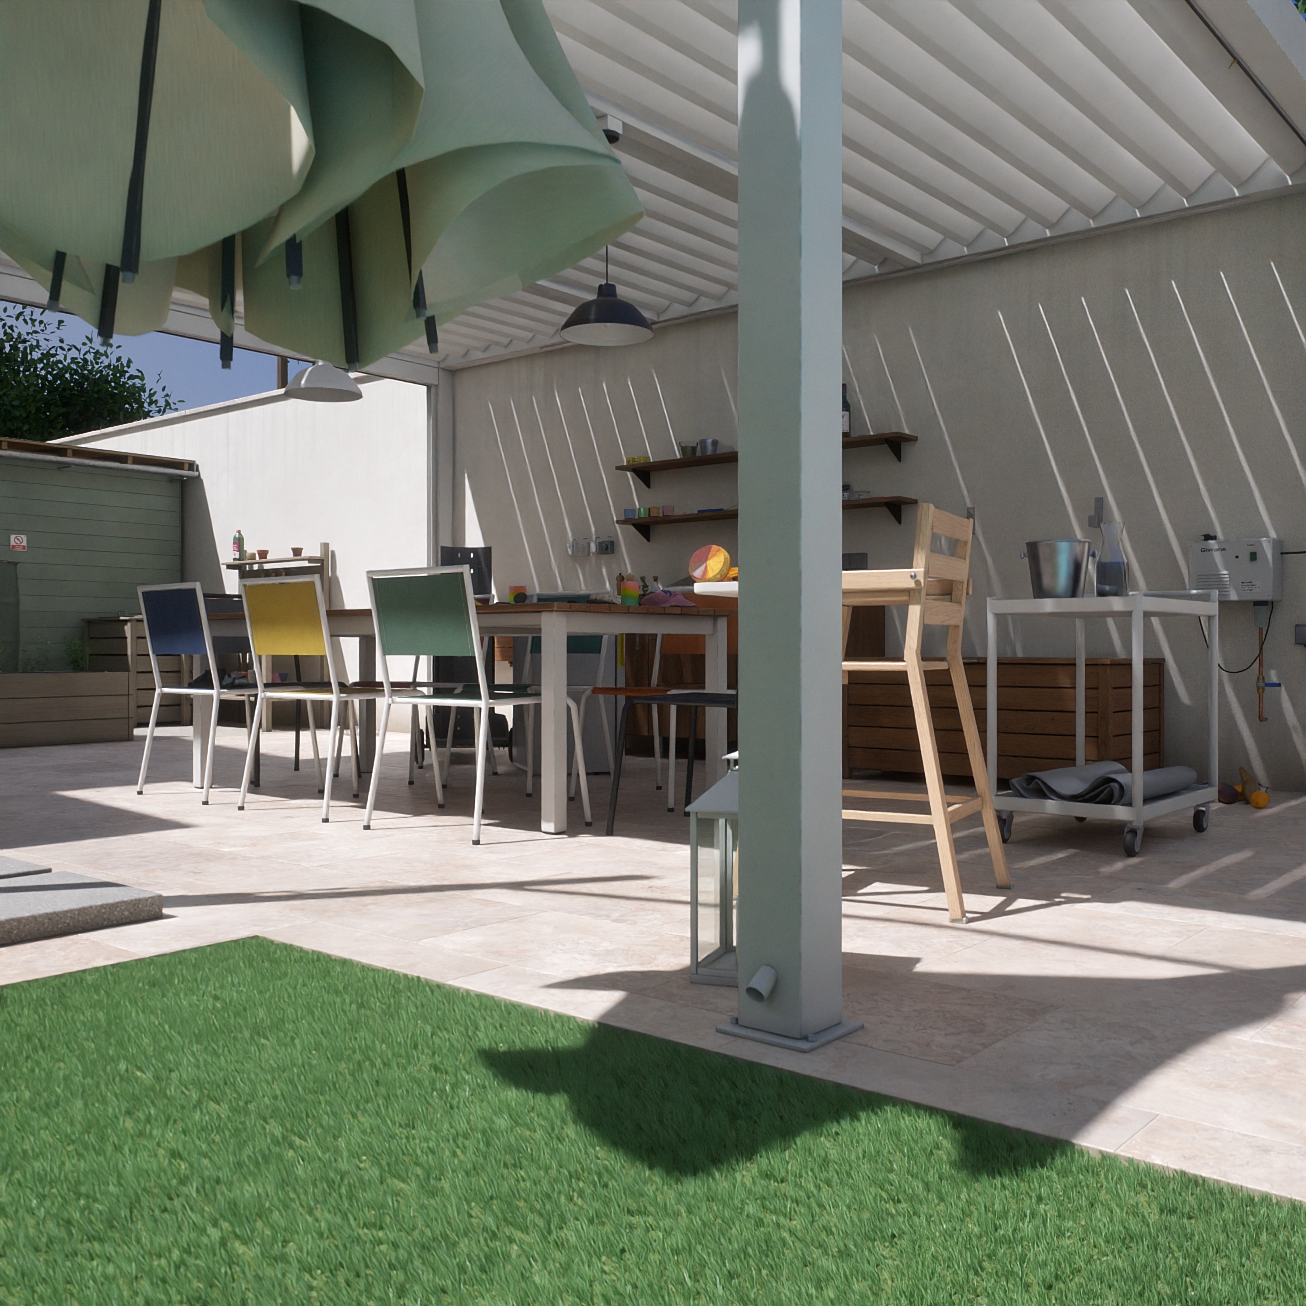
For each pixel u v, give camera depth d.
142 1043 1.956
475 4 1.544
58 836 4.095
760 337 1.980
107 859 3.648
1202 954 2.514
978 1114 1.652
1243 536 5.487
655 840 4.006
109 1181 1.458
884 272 6.439
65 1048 1.928
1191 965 2.427
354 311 1.961
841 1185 1.446
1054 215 5.803
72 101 1.509
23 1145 1.583
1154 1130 1.597
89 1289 1.228
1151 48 4.267
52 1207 1.382
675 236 6.094
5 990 2.272
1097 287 5.892
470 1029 2.031
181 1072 1.834
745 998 2.002
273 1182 1.450
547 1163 1.502
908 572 2.871
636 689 4.900
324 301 1.983
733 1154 1.530
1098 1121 1.628
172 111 1.520
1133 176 5.368
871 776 5.995
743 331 2.001
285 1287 1.223
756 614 1.986
